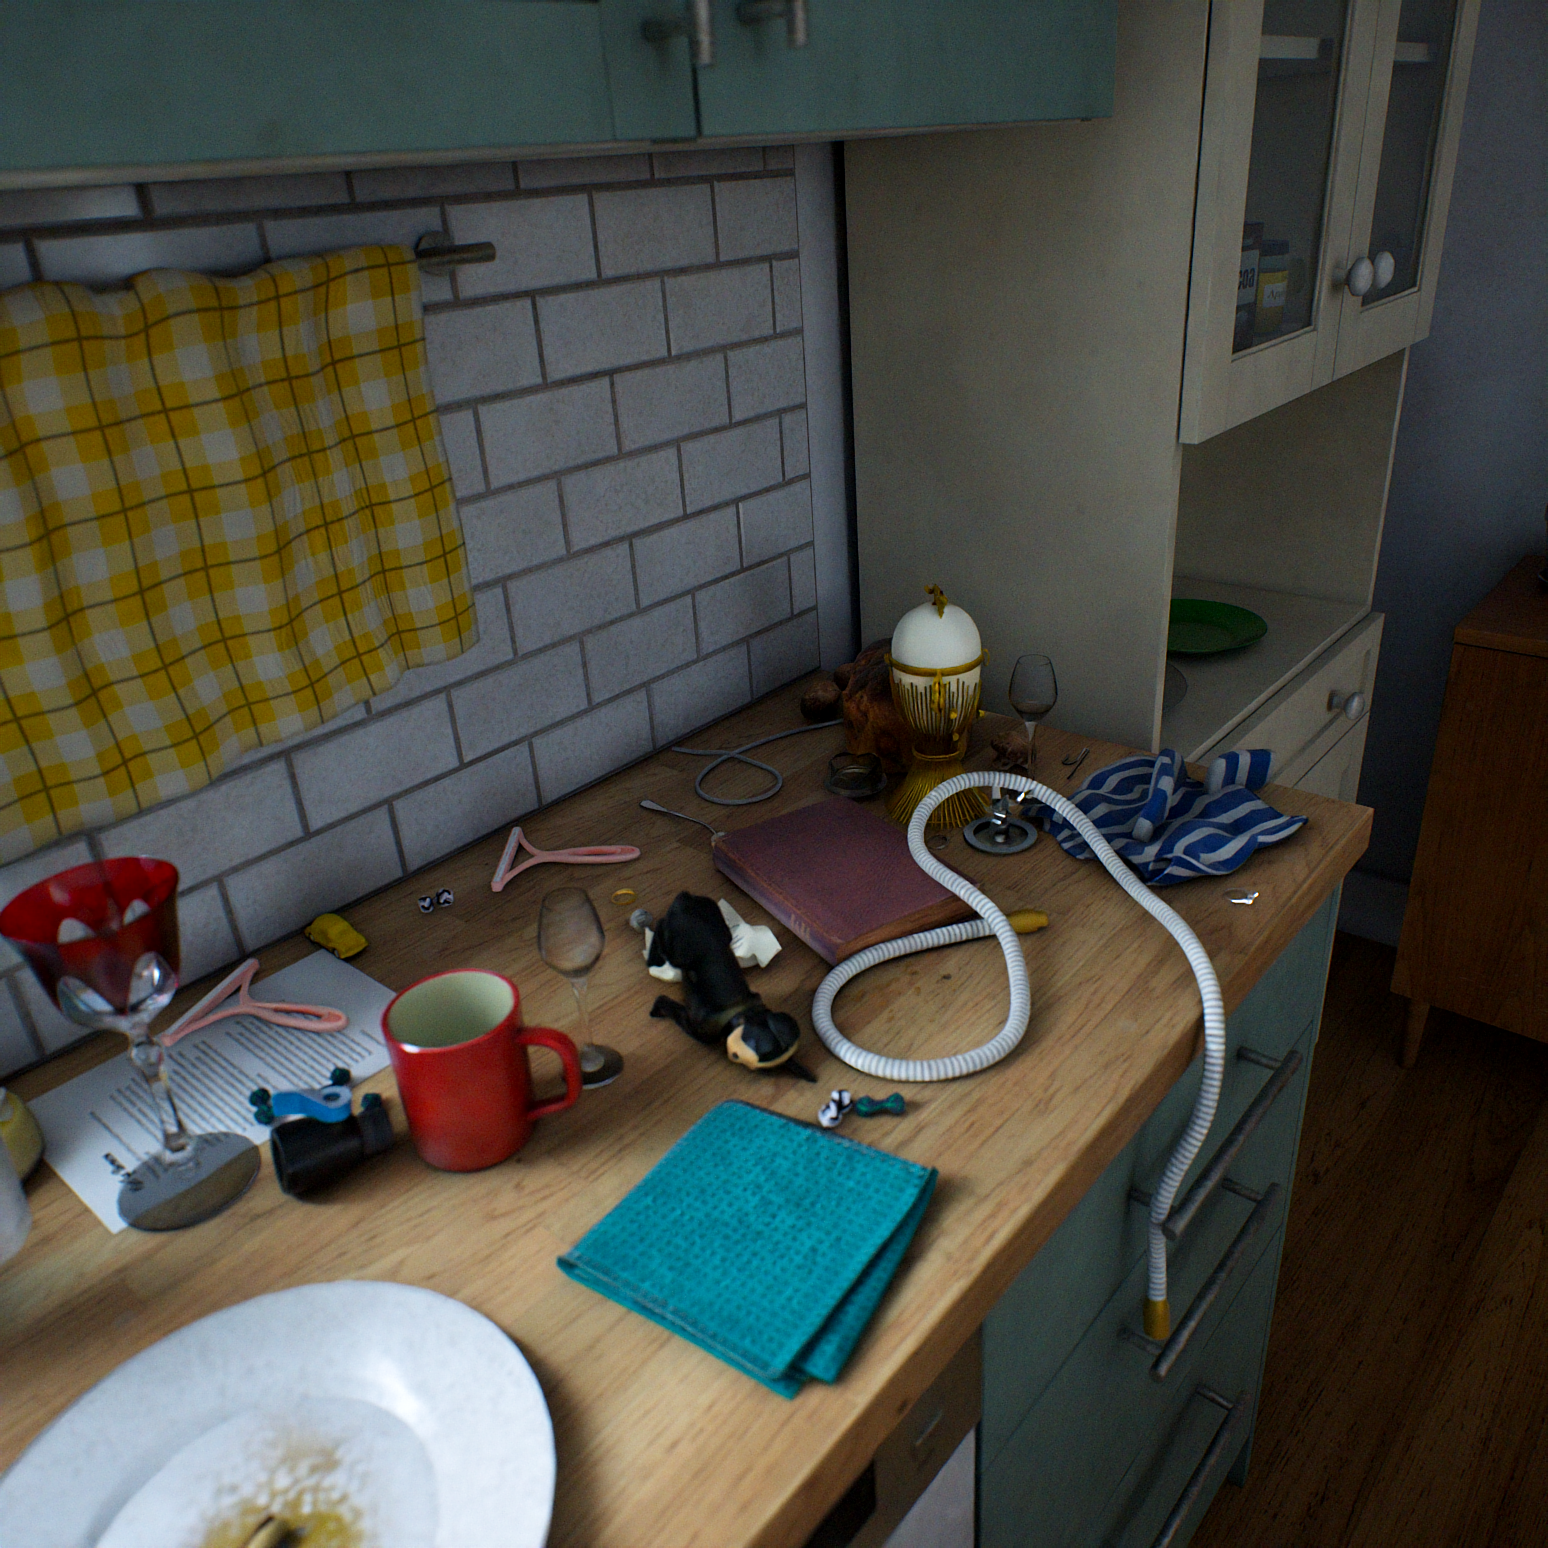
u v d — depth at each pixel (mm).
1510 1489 1460
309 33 517
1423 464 2088
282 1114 729
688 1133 764
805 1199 707
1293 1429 1543
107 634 770
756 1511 555
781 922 973
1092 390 1170
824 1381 608
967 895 929
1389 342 1471
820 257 1291
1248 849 1007
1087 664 1284
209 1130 804
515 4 585
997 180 1154
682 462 1208
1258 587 1831
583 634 1165
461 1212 727
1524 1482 1466
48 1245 724
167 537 788
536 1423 578
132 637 776
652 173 1096
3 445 698
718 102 692
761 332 1244
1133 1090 785
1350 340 1367
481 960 960
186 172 560
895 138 1206
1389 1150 1949
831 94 758
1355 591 1742
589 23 618
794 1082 811
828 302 1318
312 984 944
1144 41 1028
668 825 1137
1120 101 1058
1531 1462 1487
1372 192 1308
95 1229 733
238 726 856
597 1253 676
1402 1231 1806
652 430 1166
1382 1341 1646
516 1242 704
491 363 1015
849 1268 662
